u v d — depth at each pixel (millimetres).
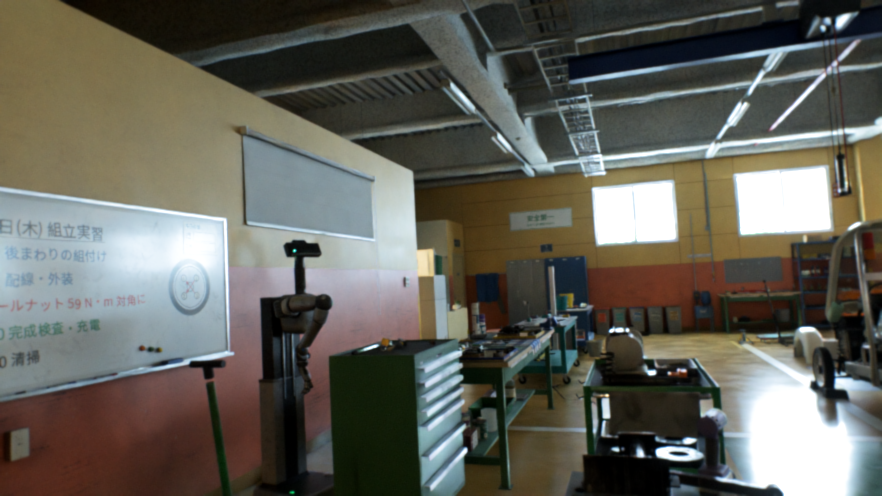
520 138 10000
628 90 9243
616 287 13243
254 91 8152
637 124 11864
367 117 10764
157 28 6071
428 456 2743
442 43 5939
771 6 5430
